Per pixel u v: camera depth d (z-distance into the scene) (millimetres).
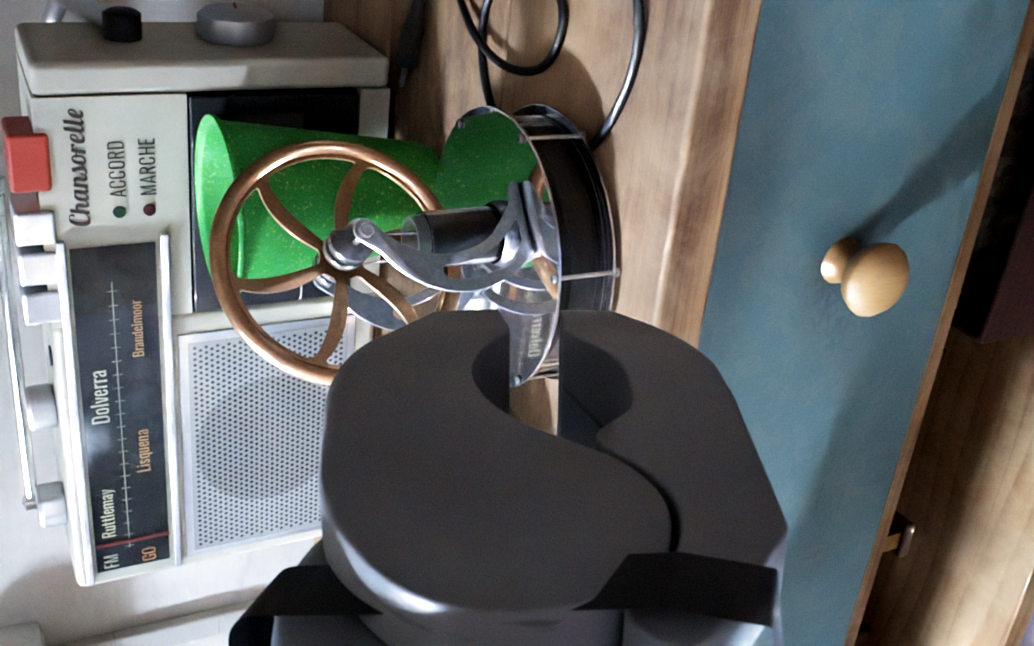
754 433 440
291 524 642
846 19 369
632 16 359
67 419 546
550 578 129
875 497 501
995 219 569
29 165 479
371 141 502
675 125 345
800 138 383
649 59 353
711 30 328
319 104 530
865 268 394
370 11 575
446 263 367
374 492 146
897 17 380
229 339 567
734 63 337
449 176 443
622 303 386
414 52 515
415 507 143
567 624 125
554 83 410
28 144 475
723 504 144
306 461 626
